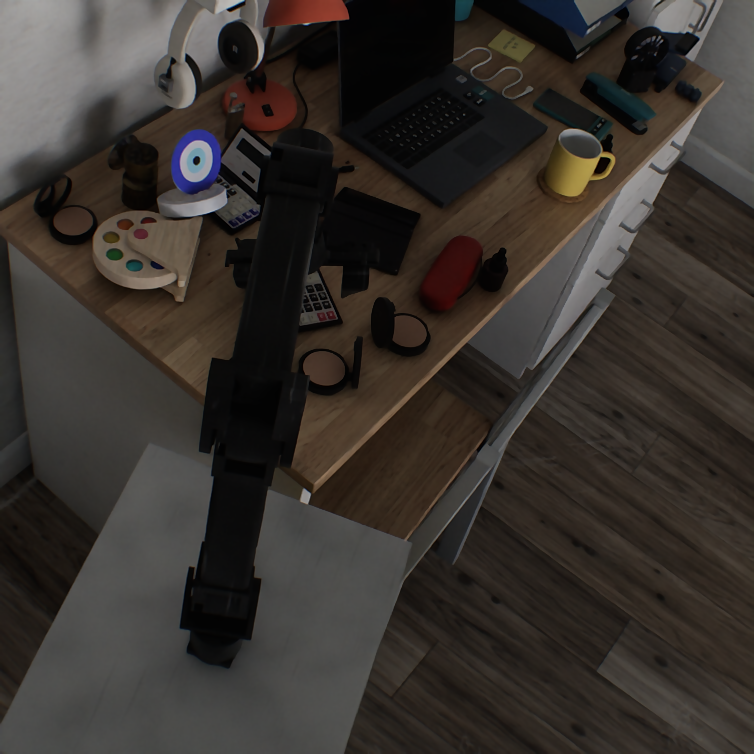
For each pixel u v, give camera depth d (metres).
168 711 1.102
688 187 3.189
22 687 1.075
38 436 1.905
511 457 2.367
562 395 2.523
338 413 1.430
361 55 1.753
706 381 2.667
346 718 1.148
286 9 1.494
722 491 2.443
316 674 1.175
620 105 2.021
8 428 1.938
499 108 1.944
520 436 2.412
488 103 1.946
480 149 1.850
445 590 2.108
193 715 1.107
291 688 1.156
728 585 2.270
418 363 1.521
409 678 1.963
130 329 1.437
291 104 1.802
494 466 1.881
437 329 1.572
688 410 2.587
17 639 1.817
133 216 1.522
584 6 2.152
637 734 1.987
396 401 1.467
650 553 2.281
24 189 1.570
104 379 1.586
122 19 1.527
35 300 1.589
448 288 1.579
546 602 2.142
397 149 1.795
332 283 1.583
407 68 1.881
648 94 2.130
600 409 2.522
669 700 2.052
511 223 1.766
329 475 1.382
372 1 1.715
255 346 0.893
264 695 1.143
